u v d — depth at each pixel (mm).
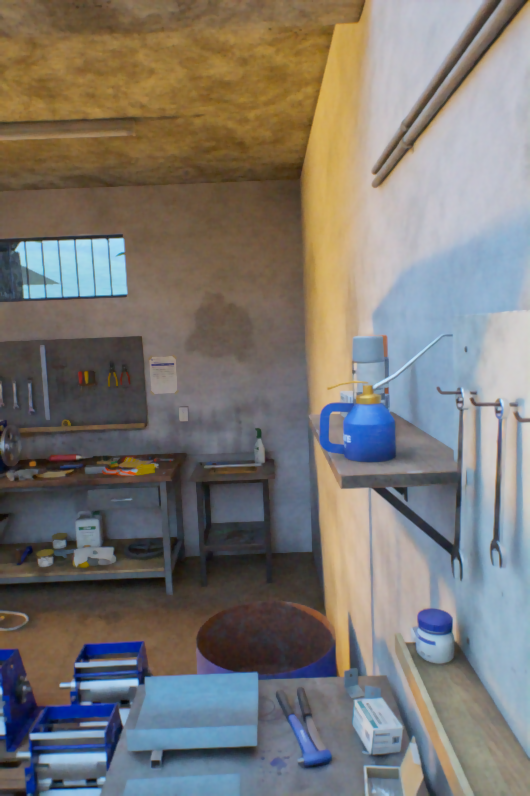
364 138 1734
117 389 4614
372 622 1945
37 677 3177
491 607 790
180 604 3948
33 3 1587
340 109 2198
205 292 4561
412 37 1176
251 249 4525
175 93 2804
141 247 4526
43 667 3270
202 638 2464
